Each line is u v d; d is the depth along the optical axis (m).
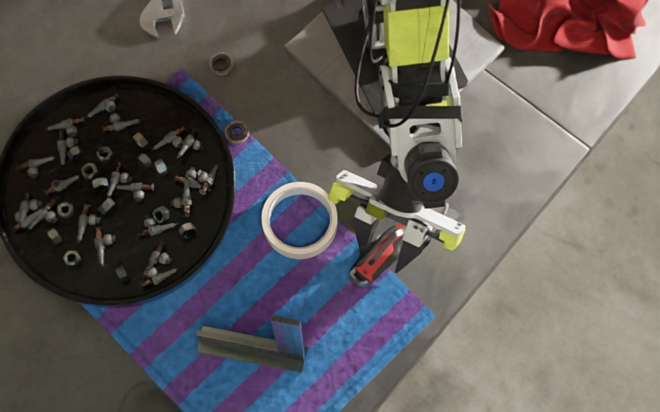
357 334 1.613
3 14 1.749
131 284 1.614
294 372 1.598
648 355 2.499
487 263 1.644
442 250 1.649
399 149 1.492
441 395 2.477
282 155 1.688
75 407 1.591
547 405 2.471
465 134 1.696
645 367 2.492
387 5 1.409
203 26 1.743
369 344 1.609
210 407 1.586
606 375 2.488
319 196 1.646
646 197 2.594
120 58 1.729
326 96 1.712
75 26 1.743
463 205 1.667
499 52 1.717
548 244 2.566
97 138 1.671
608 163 2.616
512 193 1.672
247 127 1.686
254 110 1.707
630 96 1.711
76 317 1.625
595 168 2.613
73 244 1.629
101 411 1.590
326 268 1.638
